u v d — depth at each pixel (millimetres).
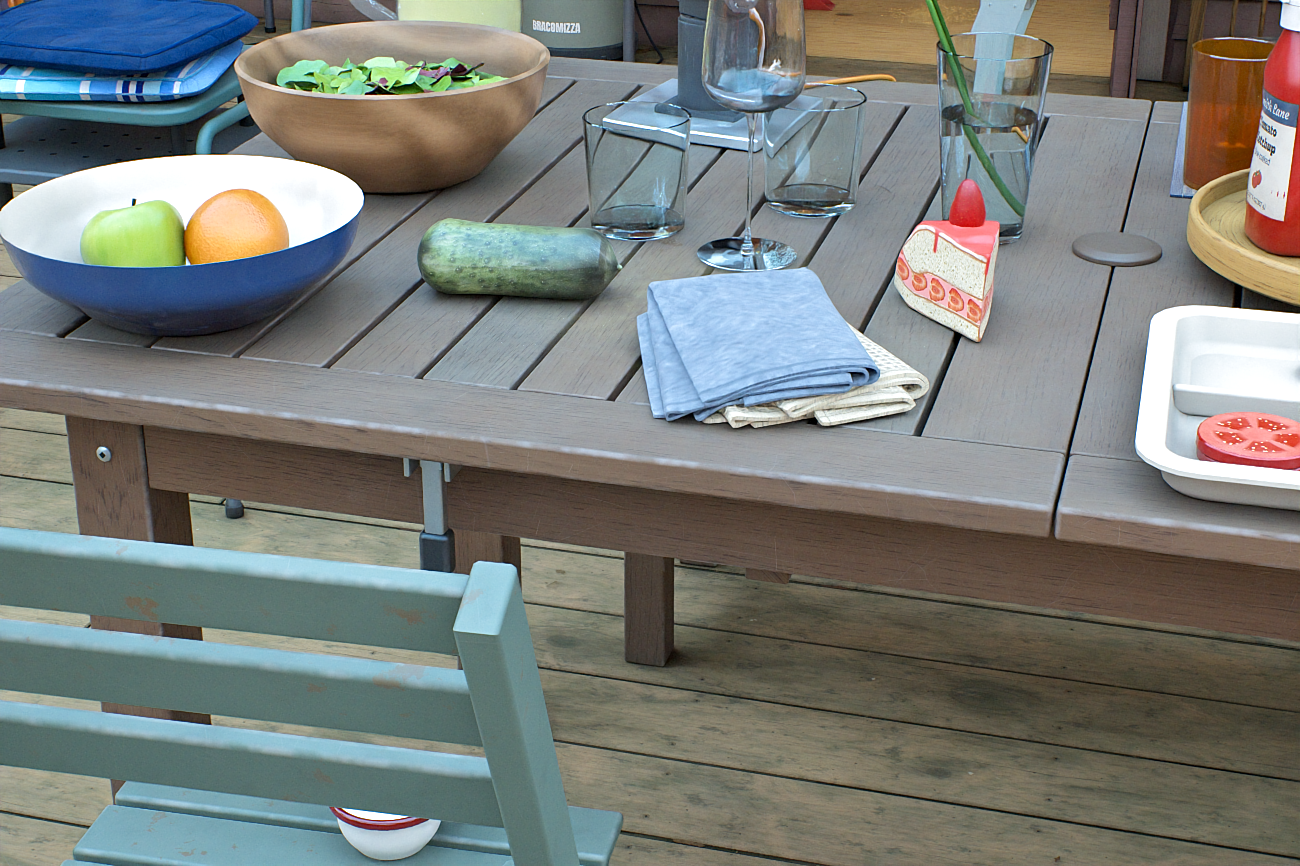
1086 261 1576
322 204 1539
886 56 5156
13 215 1465
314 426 1310
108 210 1469
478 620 839
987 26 3504
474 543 2255
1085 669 2468
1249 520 1178
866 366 1293
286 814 1391
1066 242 1616
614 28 4910
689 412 1296
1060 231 1640
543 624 2562
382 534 2785
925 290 1461
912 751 2305
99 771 1035
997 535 1296
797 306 1380
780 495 1238
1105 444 1272
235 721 2358
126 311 1369
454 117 1644
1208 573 1267
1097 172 1783
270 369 1379
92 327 1450
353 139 1641
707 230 1641
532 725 905
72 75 2717
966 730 2348
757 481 1239
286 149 1701
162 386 1352
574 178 1767
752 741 2323
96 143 2892
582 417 1308
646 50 5201
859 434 1285
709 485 1249
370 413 1313
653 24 5247
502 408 1321
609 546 1377
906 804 2211
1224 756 2297
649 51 5199
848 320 1463
